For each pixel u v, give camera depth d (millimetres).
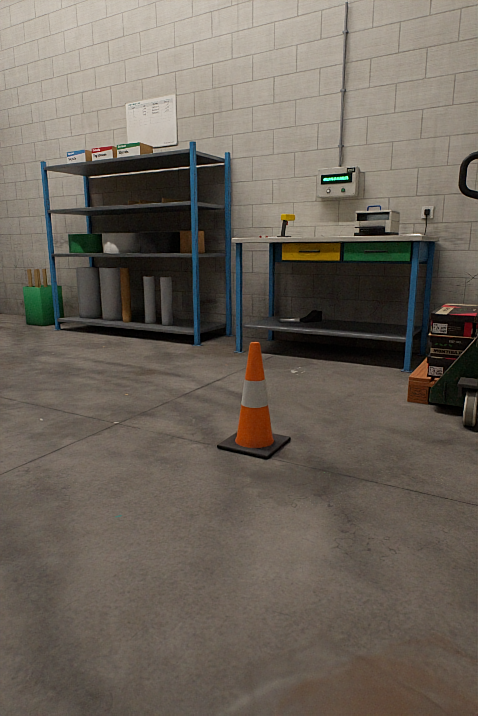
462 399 2455
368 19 3642
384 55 3638
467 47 3374
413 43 3529
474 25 3329
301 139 4069
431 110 3558
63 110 5282
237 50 4188
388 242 3241
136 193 5021
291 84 4019
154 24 4531
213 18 4237
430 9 3436
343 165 3943
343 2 3703
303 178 4127
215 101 4383
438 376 2644
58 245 5732
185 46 4421
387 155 3765
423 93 3561
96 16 4830
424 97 3563
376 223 3519
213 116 4422
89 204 5321
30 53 5352
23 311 6286
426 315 3783
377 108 3734
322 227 4130
